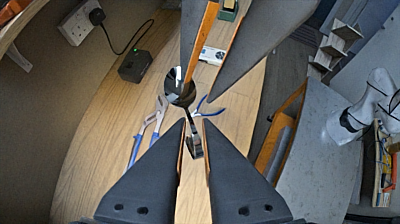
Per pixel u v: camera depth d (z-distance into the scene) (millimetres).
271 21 78
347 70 1128
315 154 581
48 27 255
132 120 487
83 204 375
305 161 572
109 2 427
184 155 445
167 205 61
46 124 338
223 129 473
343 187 509
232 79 114
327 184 524
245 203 62
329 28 1794
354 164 544
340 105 670
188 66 135
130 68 504
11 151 213
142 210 55
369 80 371
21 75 221
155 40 625
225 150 104
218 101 508
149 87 533
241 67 105
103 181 410
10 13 80
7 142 200
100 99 520
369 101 379
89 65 462
